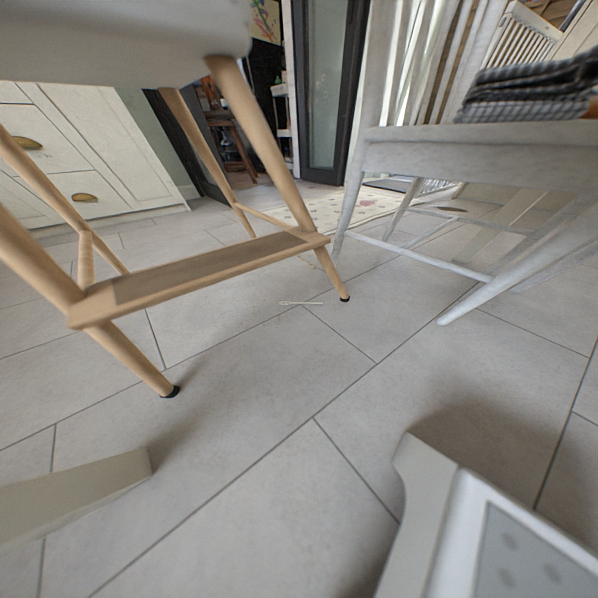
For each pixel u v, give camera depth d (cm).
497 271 66.3
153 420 34.1
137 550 23.5
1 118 67.5
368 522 24.7
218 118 149.1
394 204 124.8
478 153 25.0
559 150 20.8
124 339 27.0
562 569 14.5
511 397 35.7
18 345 47.2
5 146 27.5
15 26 12.8
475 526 16.2
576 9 165.4
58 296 20.5
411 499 21.6
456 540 15.8
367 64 26.1
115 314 20.9
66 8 12.6
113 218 107.0
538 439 30.8
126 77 24.7
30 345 47.1
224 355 43.7
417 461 25.0
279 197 146.4
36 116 70.9
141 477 27.0
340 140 135.1
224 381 39.2
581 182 21.2
